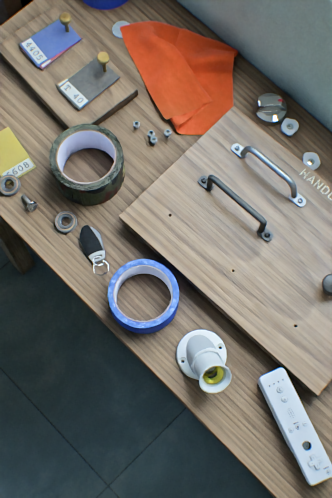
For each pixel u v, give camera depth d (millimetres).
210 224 1033
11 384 1748
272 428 973
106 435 1710
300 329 985
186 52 1146
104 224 1064
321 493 947
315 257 1017
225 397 985
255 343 1009
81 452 1698
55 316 1801
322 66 1015
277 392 959
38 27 1148
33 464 1689
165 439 1708
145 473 1683
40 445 1703
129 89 1113
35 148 1103
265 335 982
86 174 1090
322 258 1017
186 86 1131
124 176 1084
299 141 1108
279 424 956
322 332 983
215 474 1683
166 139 1108
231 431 971
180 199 1045
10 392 1742
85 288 1034
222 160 1064
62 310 1806
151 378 1753
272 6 1005
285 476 953
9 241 1628
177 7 1184
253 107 1119
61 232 1060
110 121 1118
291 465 958
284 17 1002
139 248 1053
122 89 1113
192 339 996
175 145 1105
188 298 1029
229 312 992
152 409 1730
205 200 1044
